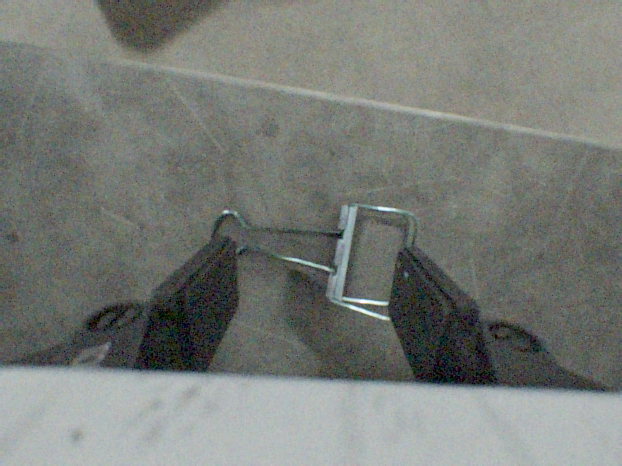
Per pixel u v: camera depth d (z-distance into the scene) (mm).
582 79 865
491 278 134
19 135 120
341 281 125
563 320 138
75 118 120
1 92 117
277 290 132
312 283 132
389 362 138
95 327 50
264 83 122
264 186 126
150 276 129
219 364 135
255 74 831
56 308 129
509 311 137
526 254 134
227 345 134
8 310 128
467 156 127
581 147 128
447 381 60
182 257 128
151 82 119
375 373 138
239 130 122
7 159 121
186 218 126
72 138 120
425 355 68
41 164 121
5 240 125
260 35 819
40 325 130
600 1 838
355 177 127
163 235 127
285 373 137
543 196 131
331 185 127
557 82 863
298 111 122
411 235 131
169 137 122
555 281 136
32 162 121
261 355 135
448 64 846
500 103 865
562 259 135
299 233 129
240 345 134
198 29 811
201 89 120
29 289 128
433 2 824
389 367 138
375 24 826
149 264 128
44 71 117
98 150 121
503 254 133
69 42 803
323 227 129
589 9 840
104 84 118
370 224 129
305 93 122
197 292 63
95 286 128
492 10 832
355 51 833
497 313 137
